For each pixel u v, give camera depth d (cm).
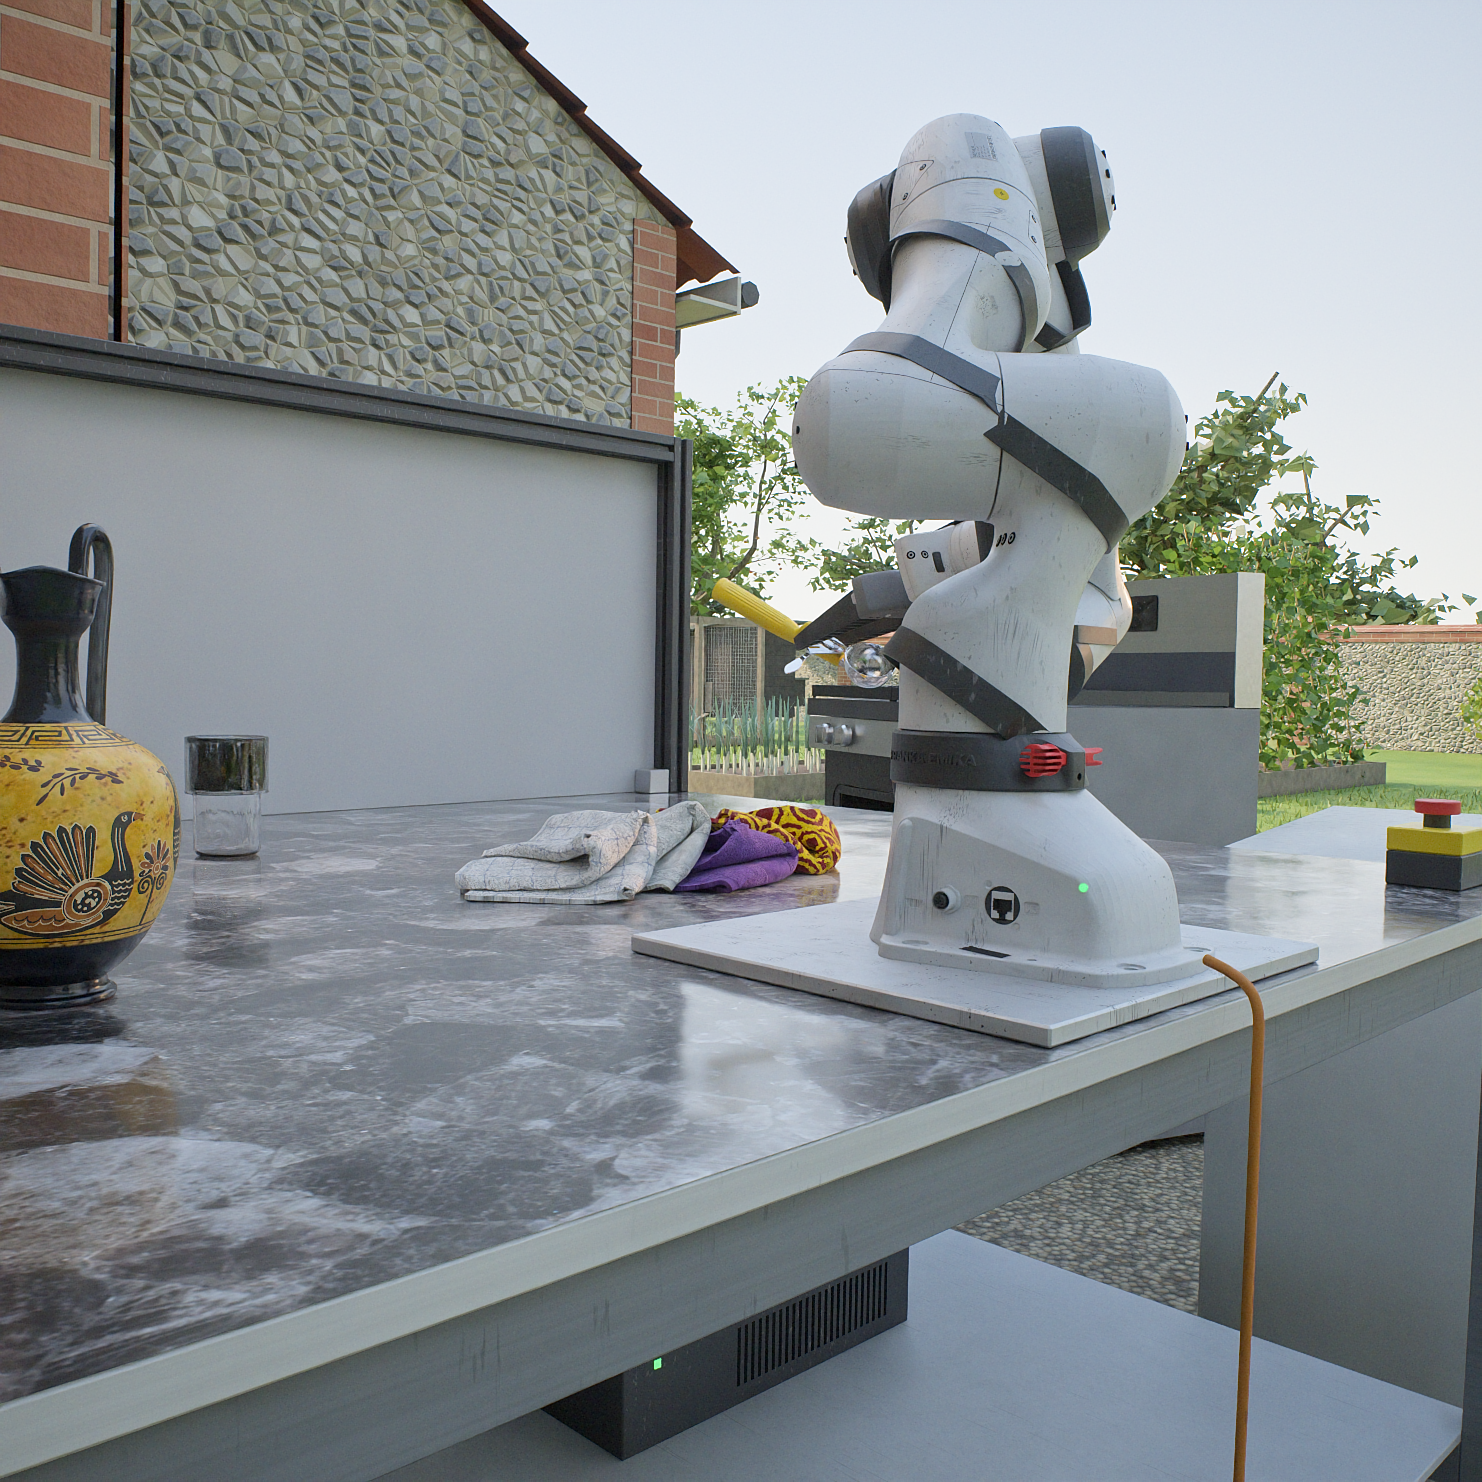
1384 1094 160.4
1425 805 129.0
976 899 86.0
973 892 86.0
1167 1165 277.7
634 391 566.8
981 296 92.7
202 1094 60.8
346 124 473.8
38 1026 71.6
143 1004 76.7
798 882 126.3
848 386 87.5
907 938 88.3
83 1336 38.4
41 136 161.0
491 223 516.4
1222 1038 83.3
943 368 87.4
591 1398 131.9
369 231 481.9
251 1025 72.7
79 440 158.3
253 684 174.4
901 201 100.4
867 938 93.4
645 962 90.4
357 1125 57.1
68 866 71.9
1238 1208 170.0
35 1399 35.3
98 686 81.0
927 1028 74.4
